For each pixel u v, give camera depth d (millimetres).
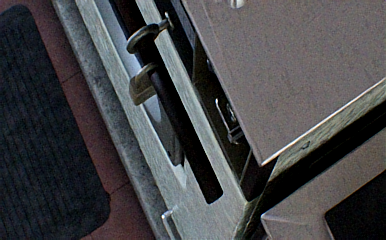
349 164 981
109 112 2327
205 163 979
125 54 1752
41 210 2455
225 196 1171
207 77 1053
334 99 861
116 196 2473
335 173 979
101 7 1784
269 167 897
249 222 1241
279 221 967
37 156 2486
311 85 863
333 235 950
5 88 2524
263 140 852
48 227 2446
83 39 2366
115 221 2459
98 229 2454
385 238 946
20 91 2523
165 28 1016
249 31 873
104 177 2484
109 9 1772
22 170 2476
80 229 2449
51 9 2580
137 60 1708
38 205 2457
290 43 872
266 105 859
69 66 2547
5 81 2527
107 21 1781
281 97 860
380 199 955
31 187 2467
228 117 1043
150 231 2455
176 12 959
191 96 1095
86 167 2484
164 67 1003
